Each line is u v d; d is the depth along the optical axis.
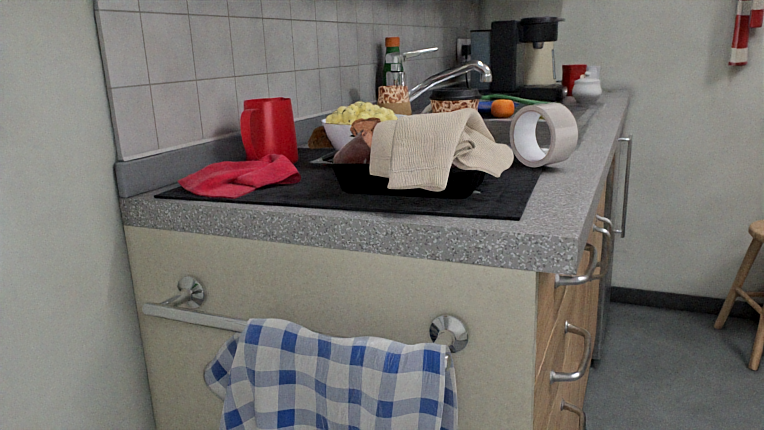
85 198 0.787
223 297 0.805
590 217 0.727
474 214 0.673
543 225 0.637
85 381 0.809
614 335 2.282
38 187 0.724
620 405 1.845
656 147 2.352
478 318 0.659
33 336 0.733
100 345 0.828
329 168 0.964
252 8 1.068
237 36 1.035
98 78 0.791
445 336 0.652
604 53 2.337
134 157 0.842
